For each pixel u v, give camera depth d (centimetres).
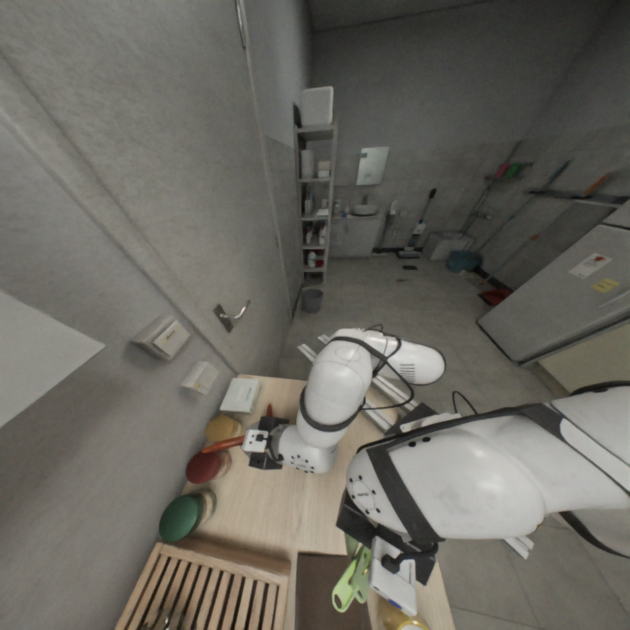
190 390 47.1
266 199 92.7
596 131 148.8
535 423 15.4
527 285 133.7
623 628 61.2
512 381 130.6
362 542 22.9
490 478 13.7
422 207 275.1
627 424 12.3
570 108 167.1
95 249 26.5
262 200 87.6
